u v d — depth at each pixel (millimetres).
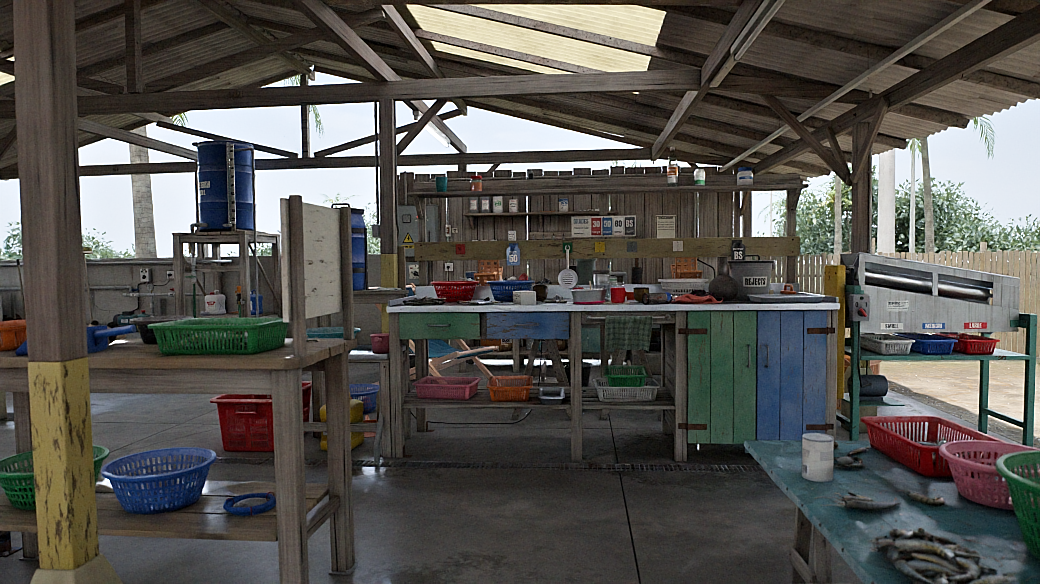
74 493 1545
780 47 3673
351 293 2261
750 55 3907
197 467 2079
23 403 2355
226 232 6444
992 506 1524
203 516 2027
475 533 2611
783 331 3414
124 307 7442
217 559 2391
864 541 1364
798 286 3998
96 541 1613
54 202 1496
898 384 5544
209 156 6541
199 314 7364
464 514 2811
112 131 5878
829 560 1868
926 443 1916
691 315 3451
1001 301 3472
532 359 4479
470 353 5250
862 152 3833
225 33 6139
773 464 1896
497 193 3978
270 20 5870
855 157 4000
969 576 1132
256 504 2129
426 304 3662
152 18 5495
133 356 1903
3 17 4886
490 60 5415
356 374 6452
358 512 2846
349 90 4251
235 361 1846
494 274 4503
